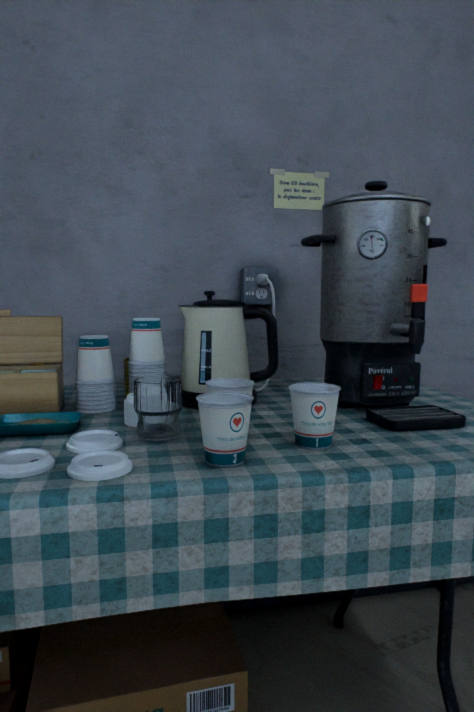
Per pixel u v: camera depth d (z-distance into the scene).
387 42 1.425
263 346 1.466
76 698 0.895
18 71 1.243
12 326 1.063
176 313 1.401
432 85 1.469
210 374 1.027
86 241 1.327
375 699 1.221
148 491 0.609
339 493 0.660
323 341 1.074
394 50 1.432
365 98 1.433
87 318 1.353
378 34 1.417
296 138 1.407
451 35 1.462
